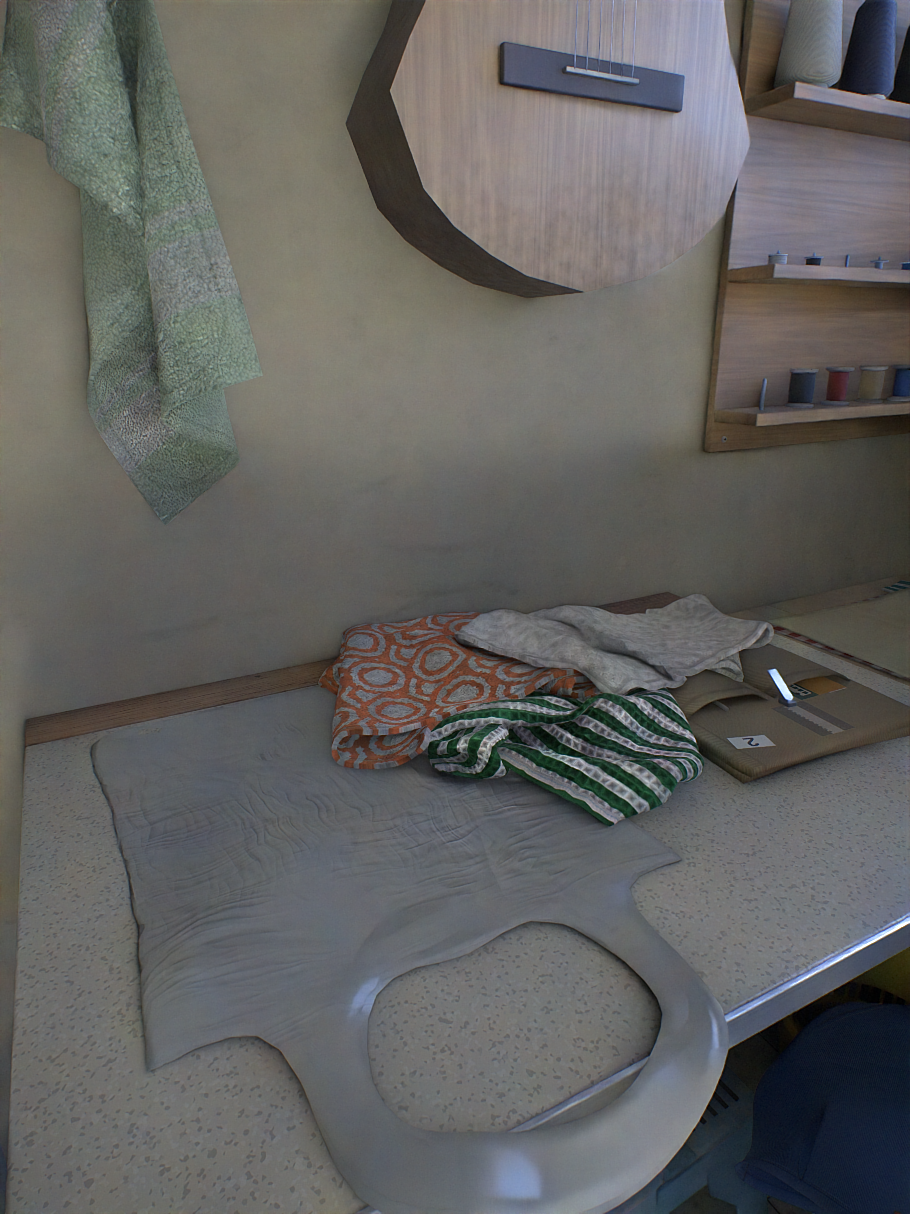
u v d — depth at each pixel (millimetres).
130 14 521
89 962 384
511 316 744
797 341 906
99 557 632
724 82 667
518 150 599
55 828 492
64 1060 332
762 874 442
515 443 787
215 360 498
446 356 725
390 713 598
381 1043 338
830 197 865
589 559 876
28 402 578
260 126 598
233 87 582
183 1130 301
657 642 680
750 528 986
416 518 757
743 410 861
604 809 484
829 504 1044
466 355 734
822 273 808
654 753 537
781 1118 690
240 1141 297
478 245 607
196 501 655
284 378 660
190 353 495
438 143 569
